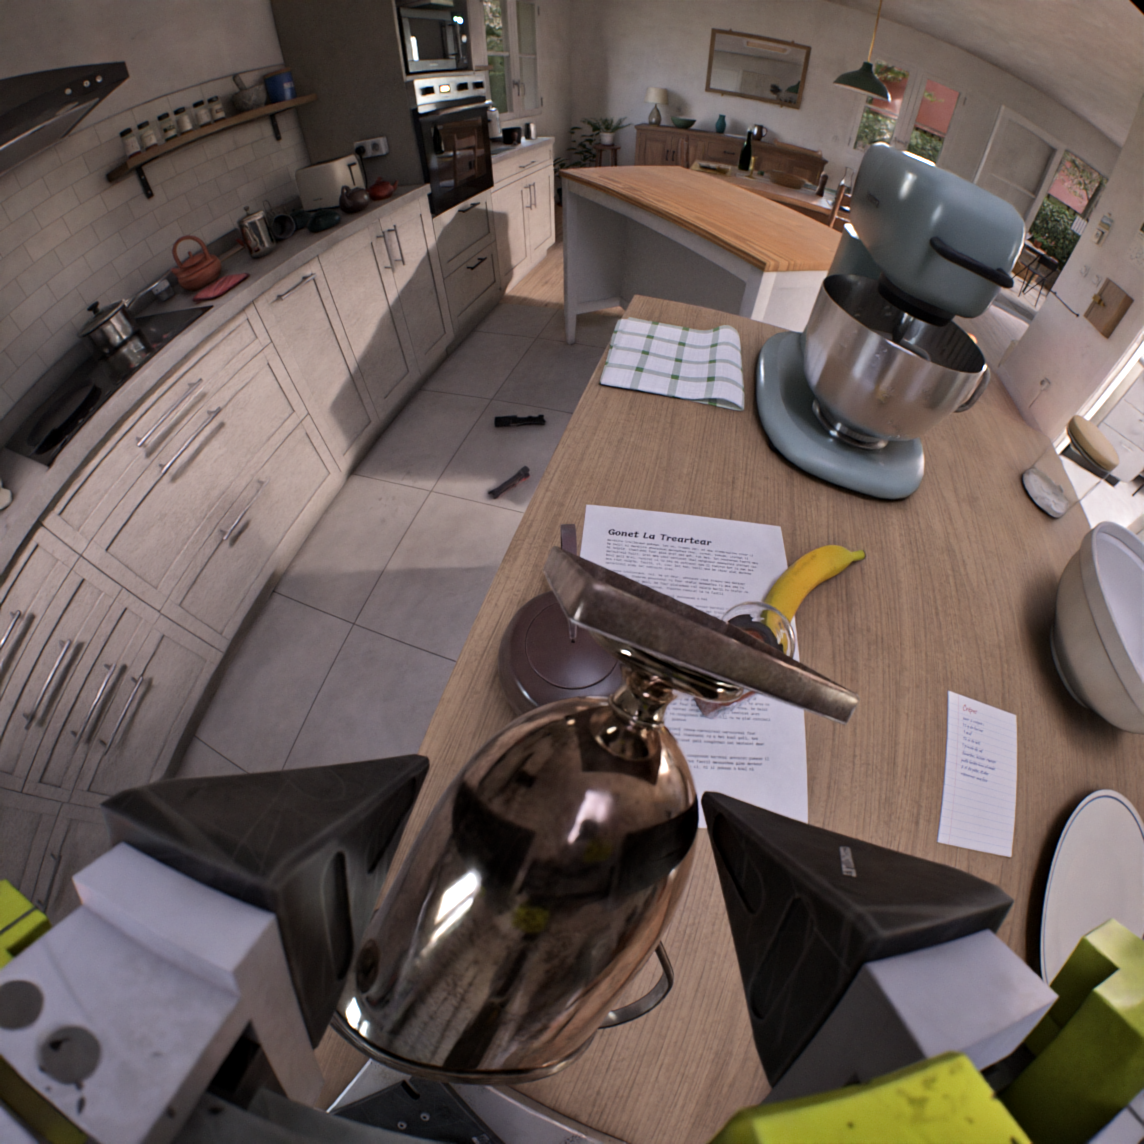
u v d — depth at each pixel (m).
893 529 0.436
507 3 1.649
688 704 0.348
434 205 1.441
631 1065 0.207
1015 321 3.102
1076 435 0.365
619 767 0.073
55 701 0.642
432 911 0.070
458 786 0.083
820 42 1.924
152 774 0.948
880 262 0.302
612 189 1.211
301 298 1.098
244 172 1.058
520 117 2.567
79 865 0.673
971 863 0.256
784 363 0.538
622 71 2.775
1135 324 0.995
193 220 0.984
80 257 0.680
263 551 1.296
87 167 0.536
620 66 2.732
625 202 1.214
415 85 1.001
